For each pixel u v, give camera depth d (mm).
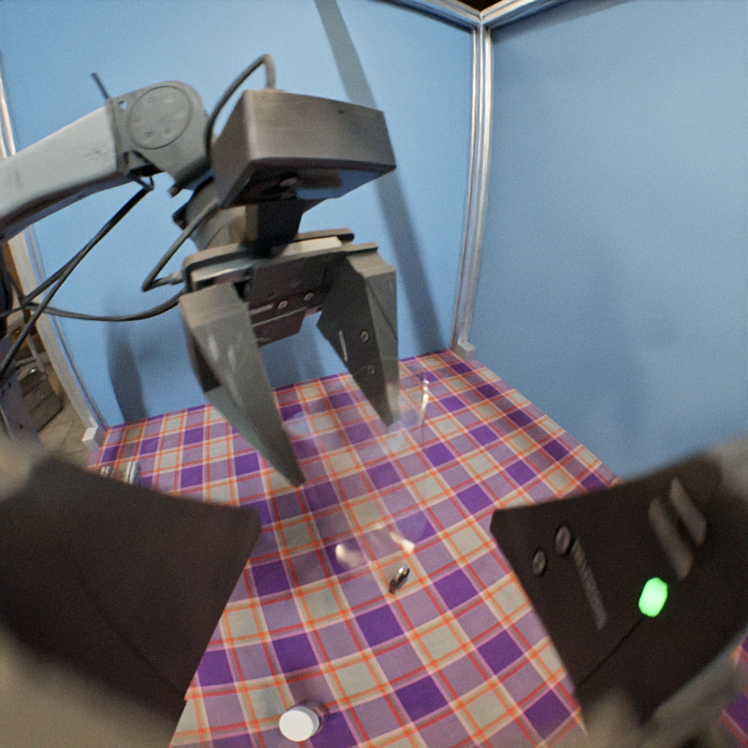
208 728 118
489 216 612
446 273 705
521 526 79
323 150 84
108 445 445
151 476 409
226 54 263
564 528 57
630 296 366
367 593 299
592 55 229
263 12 235
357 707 170
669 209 256
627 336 387
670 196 246
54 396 1415
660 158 233
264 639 230
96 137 85
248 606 264
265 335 176
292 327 190
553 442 522
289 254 135
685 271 264
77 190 99
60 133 70
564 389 537
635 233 324
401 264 641
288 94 70
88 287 355
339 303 177
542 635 229
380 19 310
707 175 180
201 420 548
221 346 106
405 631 256
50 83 138
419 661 221
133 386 489
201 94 291
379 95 417
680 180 220
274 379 646
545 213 475
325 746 127
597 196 363
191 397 570
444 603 286
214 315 103
